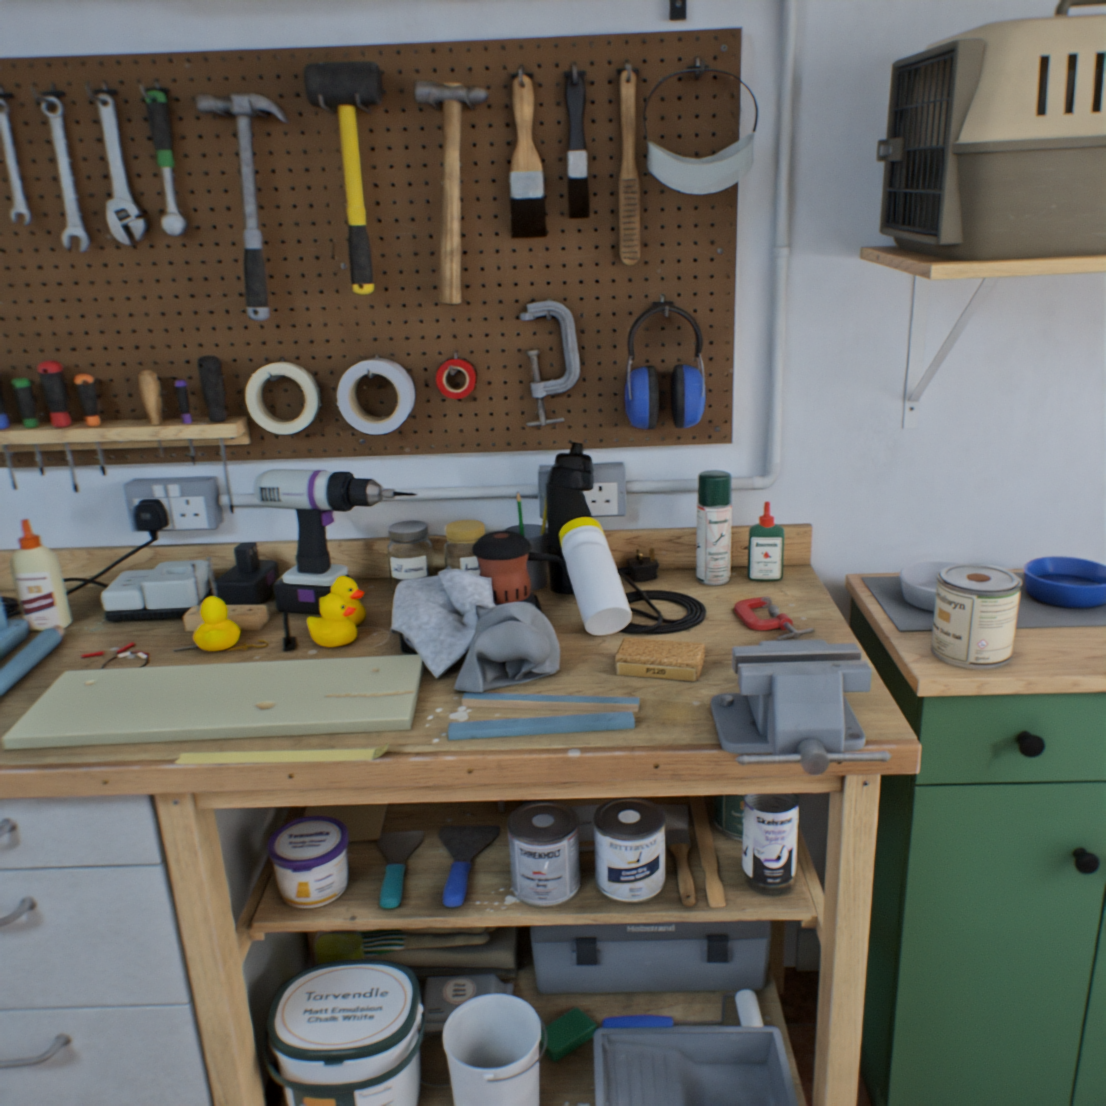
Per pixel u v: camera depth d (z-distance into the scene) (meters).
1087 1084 1.678
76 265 1.622
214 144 1.557
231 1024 1.457
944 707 1.446
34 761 1.270
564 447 1.712
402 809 1.807
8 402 1.699
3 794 1.263
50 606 1.628
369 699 1.346
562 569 1.661
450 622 1.476
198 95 1.501
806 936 2.066
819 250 1.623
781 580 1.721
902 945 1.589
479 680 1.358
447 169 1.527
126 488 1.729
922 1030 1.646
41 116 1.548
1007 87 1.244
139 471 1.764
